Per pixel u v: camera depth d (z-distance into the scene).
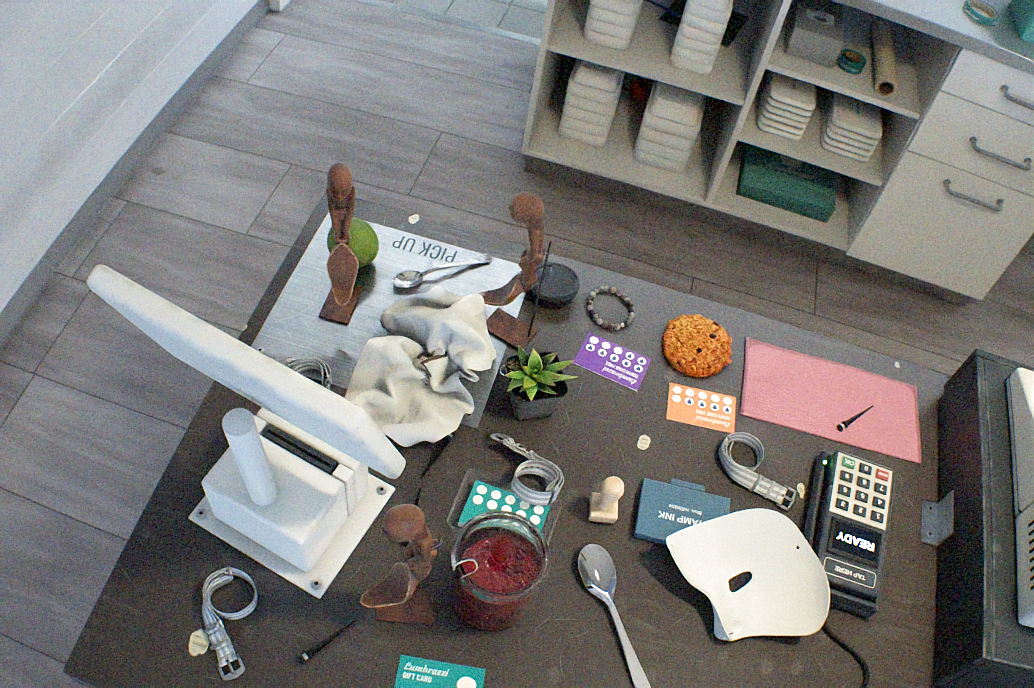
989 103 1.934
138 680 0.796
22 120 1.856
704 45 2.146
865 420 1.095
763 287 2.478
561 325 1.123
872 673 0.897
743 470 1.007
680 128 2.389
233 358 0.615
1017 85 1.871
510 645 0.874
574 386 1.071
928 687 0.893
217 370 0.682
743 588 0.924
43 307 2.119
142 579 0.857
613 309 1.150
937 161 2.111
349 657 0.844
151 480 1.892
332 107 2.694
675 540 0.918
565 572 0.929
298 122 2.635
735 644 0.902
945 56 1.954
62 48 1.912
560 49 2.209
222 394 0.999
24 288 2.072
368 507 0.937
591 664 0.872
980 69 1.874
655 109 2.379
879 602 0.920
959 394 1.068
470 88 2.830
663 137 2.429
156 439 1.953
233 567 0.881
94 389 2.004
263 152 2.540
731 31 2.372
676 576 0.941
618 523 0.971
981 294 2.402
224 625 0.843
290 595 0.873
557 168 2.583
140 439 1.947
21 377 1.991
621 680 0.866
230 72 2.744
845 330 2.426
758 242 2.584
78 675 0.787
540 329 1.115
